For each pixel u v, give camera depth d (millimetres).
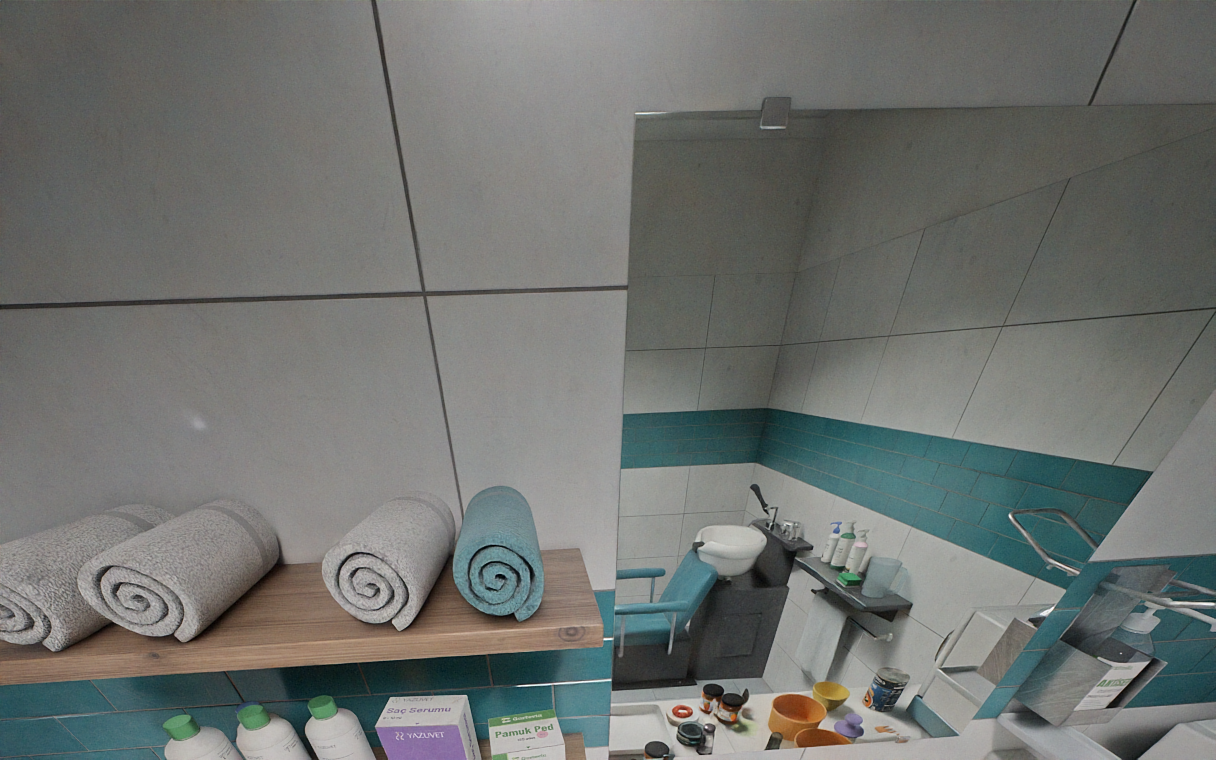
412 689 718
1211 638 780
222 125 354
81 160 360
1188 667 818
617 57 348
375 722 755
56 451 481
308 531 553
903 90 368
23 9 316
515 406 487
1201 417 547
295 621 441
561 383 477
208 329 429
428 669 696
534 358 462
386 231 397
